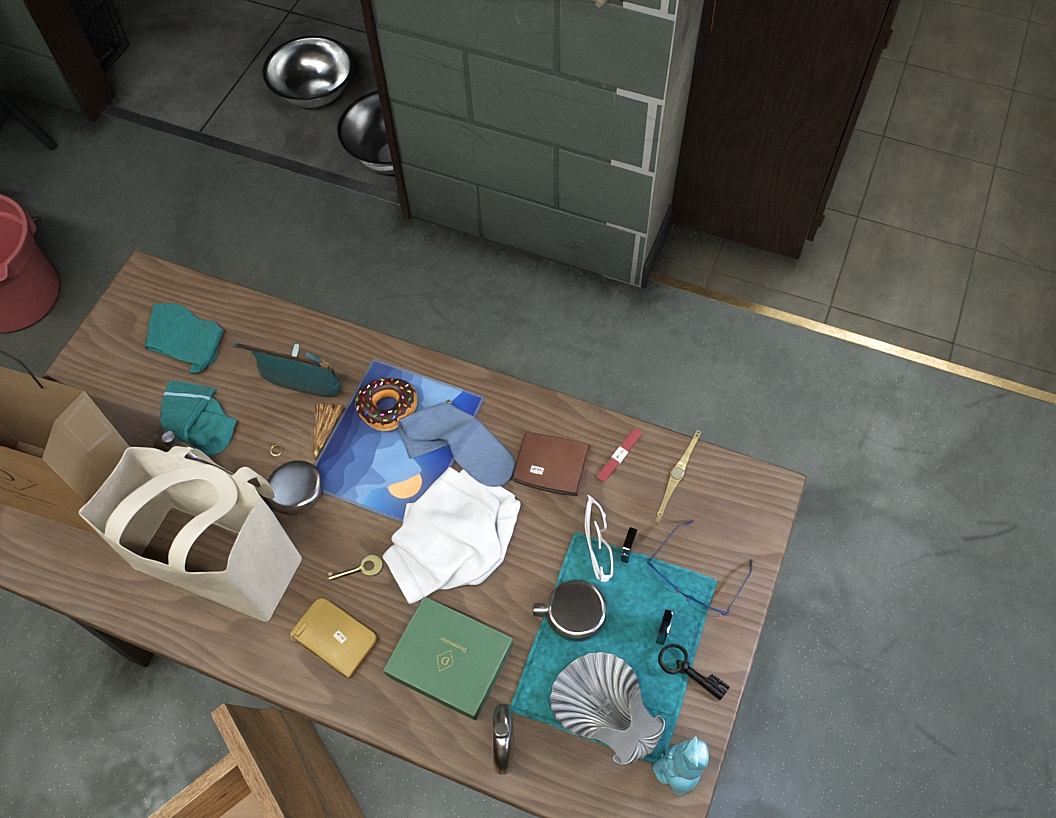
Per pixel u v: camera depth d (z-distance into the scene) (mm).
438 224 2877
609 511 1618
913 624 2291
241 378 1752
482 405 1717
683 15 2036
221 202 2936
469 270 2800
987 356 2634
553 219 2652
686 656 1483
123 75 3198
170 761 2174
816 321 2696
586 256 2733
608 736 1398
